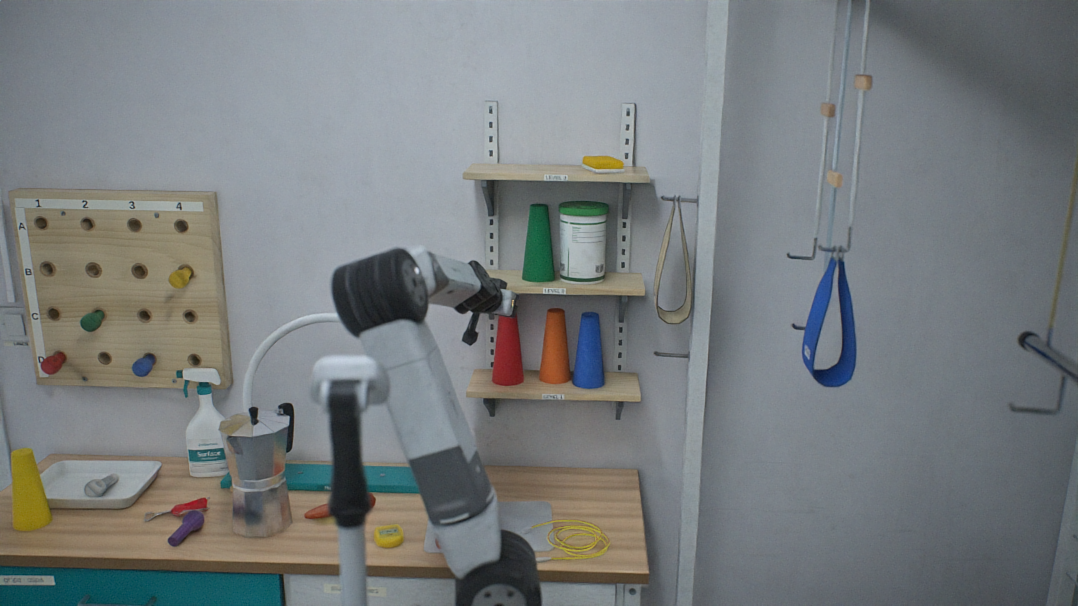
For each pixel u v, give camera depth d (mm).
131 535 2038
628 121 2146
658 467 2405
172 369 2315
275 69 2157
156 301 2267
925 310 2268
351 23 2124
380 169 2214
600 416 2371
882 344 2295
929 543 2441
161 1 2123
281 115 2186
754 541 2455
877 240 2225
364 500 1147
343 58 2146
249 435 1962
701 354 2160
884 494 2406
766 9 2088
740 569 2479
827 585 2484
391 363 1376
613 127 2170
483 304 1869
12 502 2050
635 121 2165
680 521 2294
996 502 2403
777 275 2256
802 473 2397
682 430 2374
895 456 2376
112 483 2242
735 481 2409
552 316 2197
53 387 2395
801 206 2208
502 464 2416
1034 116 2134
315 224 2256
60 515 2118
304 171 2221
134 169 2232
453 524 1421
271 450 1995
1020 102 2127
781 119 2154
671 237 2238
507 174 2028
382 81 2158
